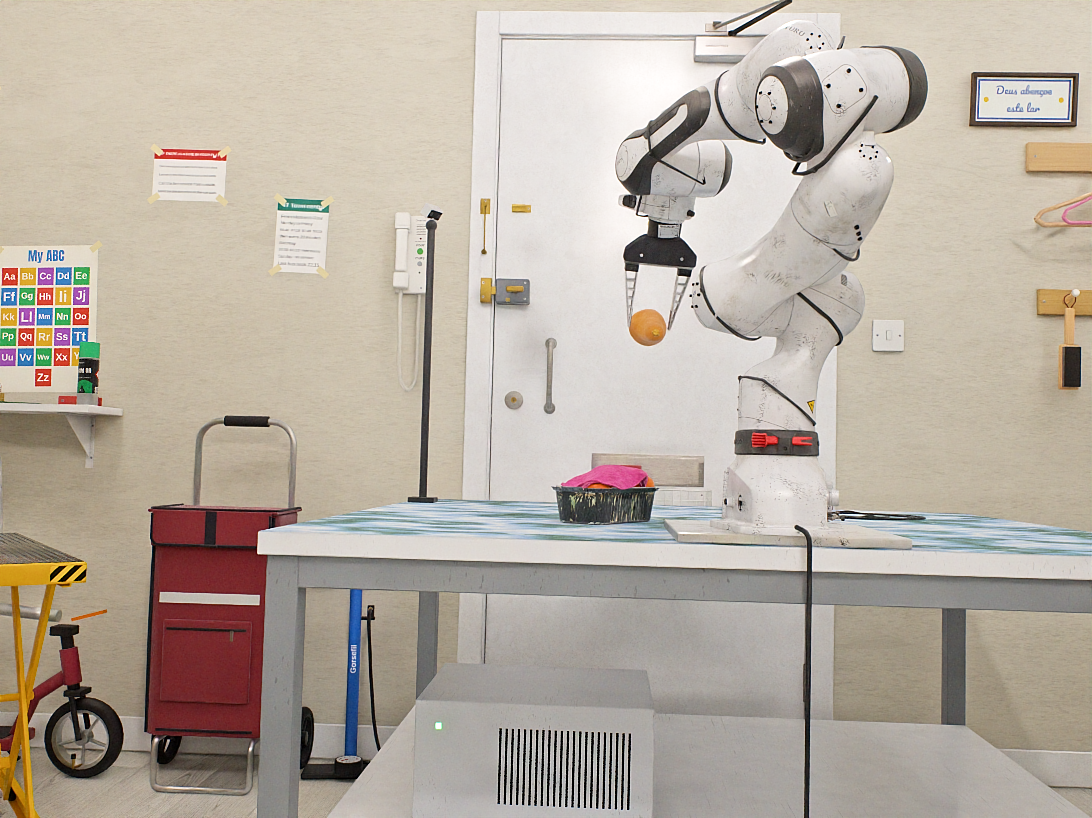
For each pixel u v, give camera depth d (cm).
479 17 289.9
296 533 135.9
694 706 279.1
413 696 282.1
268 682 136.1
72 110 295.3
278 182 291.5
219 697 251.0
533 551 134.0
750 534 133.9
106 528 288.3
